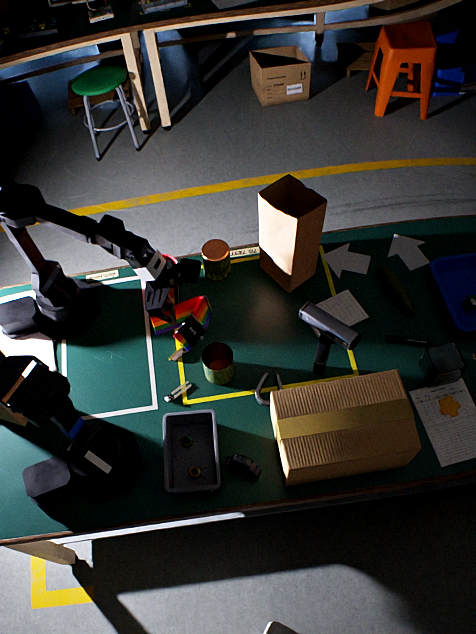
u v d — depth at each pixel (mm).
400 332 1342
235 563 1872
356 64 2877
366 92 2859
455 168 2542
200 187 2635
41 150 2904
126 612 1842
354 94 2855
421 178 2525
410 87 2823
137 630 1814
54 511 1244
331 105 2820
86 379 1383
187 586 1857
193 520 1762
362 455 1081
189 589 1852
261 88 2739
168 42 3021
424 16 3130
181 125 2854
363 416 1112
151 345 1405
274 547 1881
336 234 1491
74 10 2286
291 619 1777
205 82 3016
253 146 2722
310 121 2770
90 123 2582
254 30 2991
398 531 1858
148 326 1430
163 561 1901
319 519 1904
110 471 1192
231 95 2932
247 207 2548
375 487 1187
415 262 1424
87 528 1218
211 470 1242
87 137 2902
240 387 1326
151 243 2518
